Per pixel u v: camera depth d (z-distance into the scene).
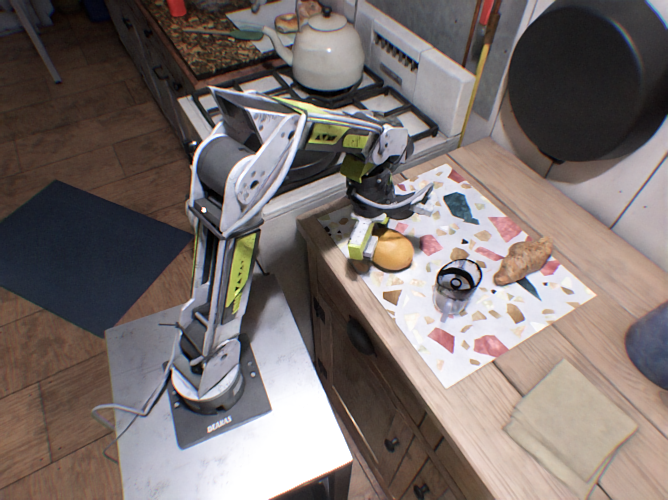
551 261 0.842
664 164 0.756
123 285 1.890
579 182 0.917
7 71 2.987
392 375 0.843
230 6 1.517
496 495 0.598
